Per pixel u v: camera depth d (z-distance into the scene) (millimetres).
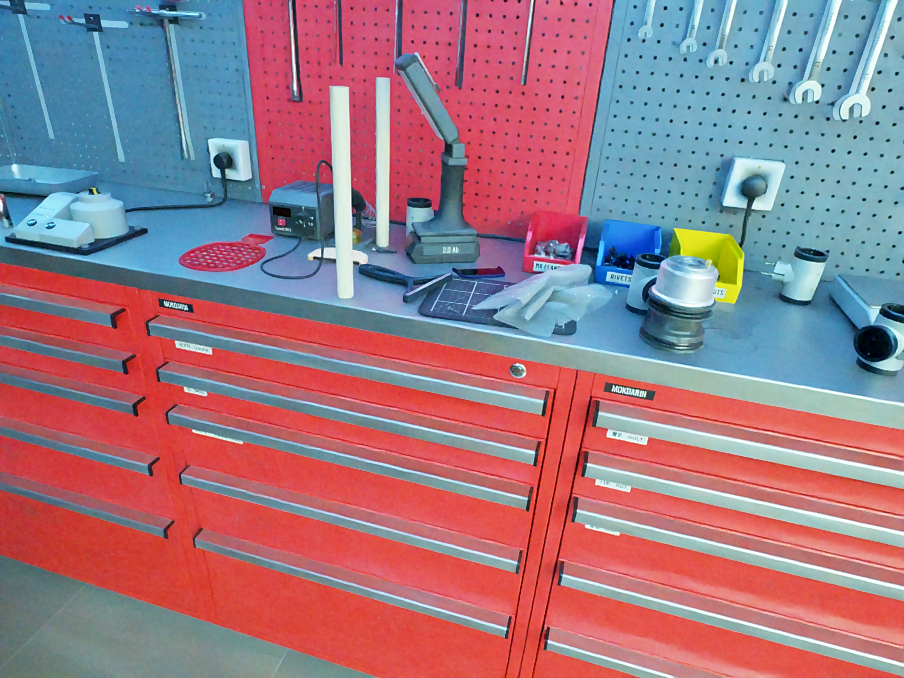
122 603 1468
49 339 1077
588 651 1028
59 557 1450
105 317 982
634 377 789
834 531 780
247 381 988
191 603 1375
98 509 1259
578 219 1134
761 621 900
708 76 996
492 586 1060
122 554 1362
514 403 831
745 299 987
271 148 1282
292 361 911
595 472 846
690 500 858
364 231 1173
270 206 1118
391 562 1108
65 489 1305
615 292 961
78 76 1335
